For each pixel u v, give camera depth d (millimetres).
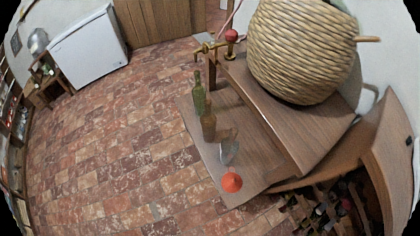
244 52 627
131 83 1534
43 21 715
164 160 1079
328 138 397
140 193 931
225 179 615
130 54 1871
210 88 890
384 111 182
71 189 854
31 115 1237
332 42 232
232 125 790
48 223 539
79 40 1059
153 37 1879
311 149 381
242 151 712
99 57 1378
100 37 1208
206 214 873
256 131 771
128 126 1234
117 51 1469
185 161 1079
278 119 438
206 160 688
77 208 772
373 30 234
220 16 2563
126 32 1646
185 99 885
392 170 109
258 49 377
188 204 909
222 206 904
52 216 620
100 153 1078
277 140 416
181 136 1189
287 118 440
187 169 1046
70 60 1139
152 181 988
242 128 781
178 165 1061
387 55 218
